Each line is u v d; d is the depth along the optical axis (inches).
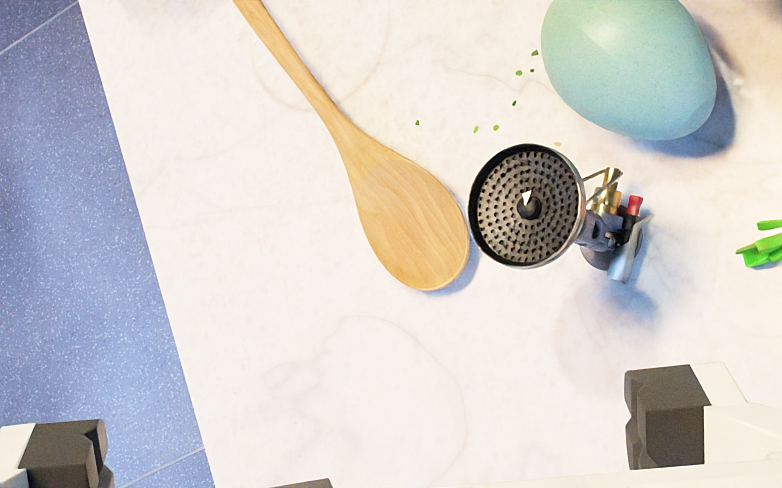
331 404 27.68
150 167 30.56
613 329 25.08
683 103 23.26
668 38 23.17
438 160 27.18
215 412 28.98
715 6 24.89
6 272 76.84
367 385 27.34
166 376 70.87
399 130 27.68
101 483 9.08
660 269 24.79
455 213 26.41
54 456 8.60
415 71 27.66
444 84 27.31
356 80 28.29
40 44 77.62
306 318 28.19
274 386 28.37
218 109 29.87
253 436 28.47
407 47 27.81
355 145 27.42
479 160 26.75
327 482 7.29
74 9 76.73
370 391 27.29
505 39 26.79
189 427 69.82
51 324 74.89
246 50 29.70
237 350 28.90
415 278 26.72
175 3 30.76
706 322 24.29
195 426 69.66
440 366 26.63
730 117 24.52
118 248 73.33
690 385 8.79
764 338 23.79
